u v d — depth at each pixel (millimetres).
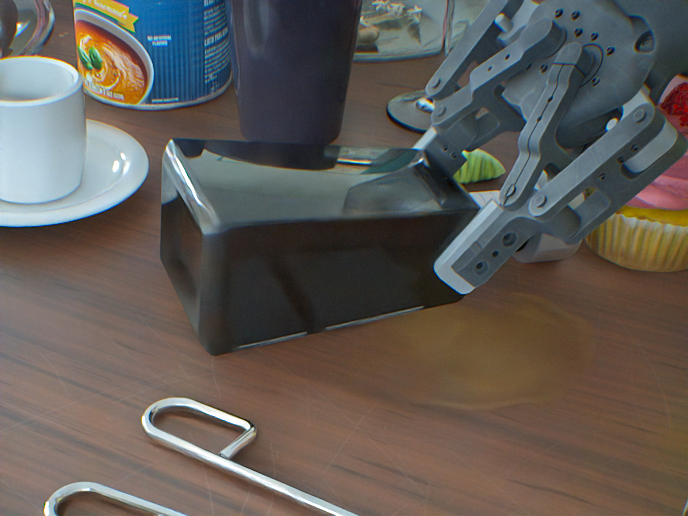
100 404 506
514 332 548
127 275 581
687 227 564
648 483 472
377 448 487
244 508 460
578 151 540
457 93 574
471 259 534
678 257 579
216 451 485
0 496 464
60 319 553
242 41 643
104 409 504
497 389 516
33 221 589
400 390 515
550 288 575
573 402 510
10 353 533
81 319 553
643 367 529
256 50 639
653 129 486
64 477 472
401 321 553
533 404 509
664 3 493
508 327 551
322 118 665
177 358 531
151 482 470
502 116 571
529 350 537
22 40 790
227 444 488
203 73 712
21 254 594
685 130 557
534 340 543
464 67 582
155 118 706
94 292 569
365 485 470
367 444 489
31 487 468
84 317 554
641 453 486
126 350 535
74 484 461
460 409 506
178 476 473
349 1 627
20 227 613
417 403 509
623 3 498
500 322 554
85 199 626
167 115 709
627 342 543
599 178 497
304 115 660
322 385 517
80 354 533
